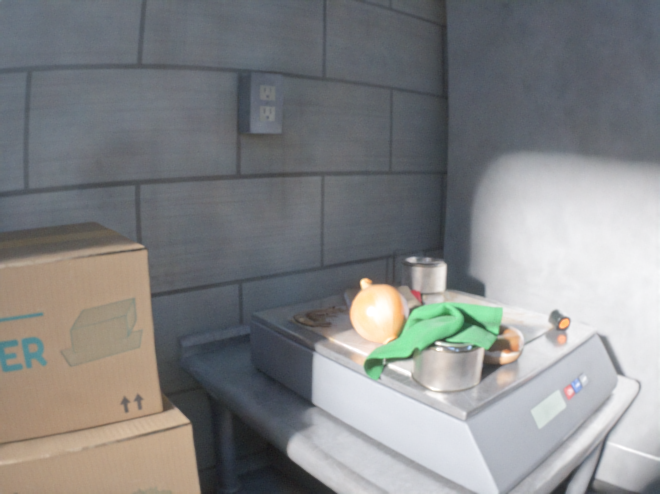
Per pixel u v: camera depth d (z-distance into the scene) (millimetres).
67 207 766
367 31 1093
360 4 1068
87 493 453
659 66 699
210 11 857
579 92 860
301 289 1097
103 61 755
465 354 546
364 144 1141
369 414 629
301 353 735
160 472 508
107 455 465
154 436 498
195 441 989
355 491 542
